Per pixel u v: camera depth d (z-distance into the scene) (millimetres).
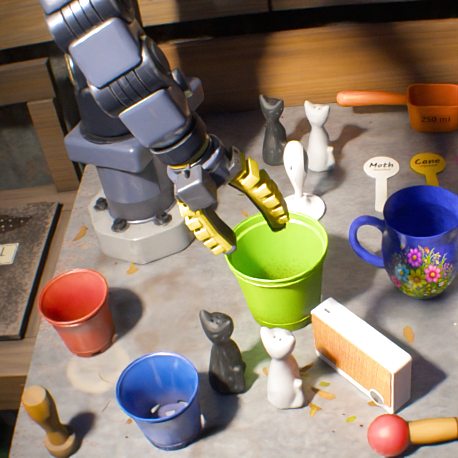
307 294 855
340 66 1210
